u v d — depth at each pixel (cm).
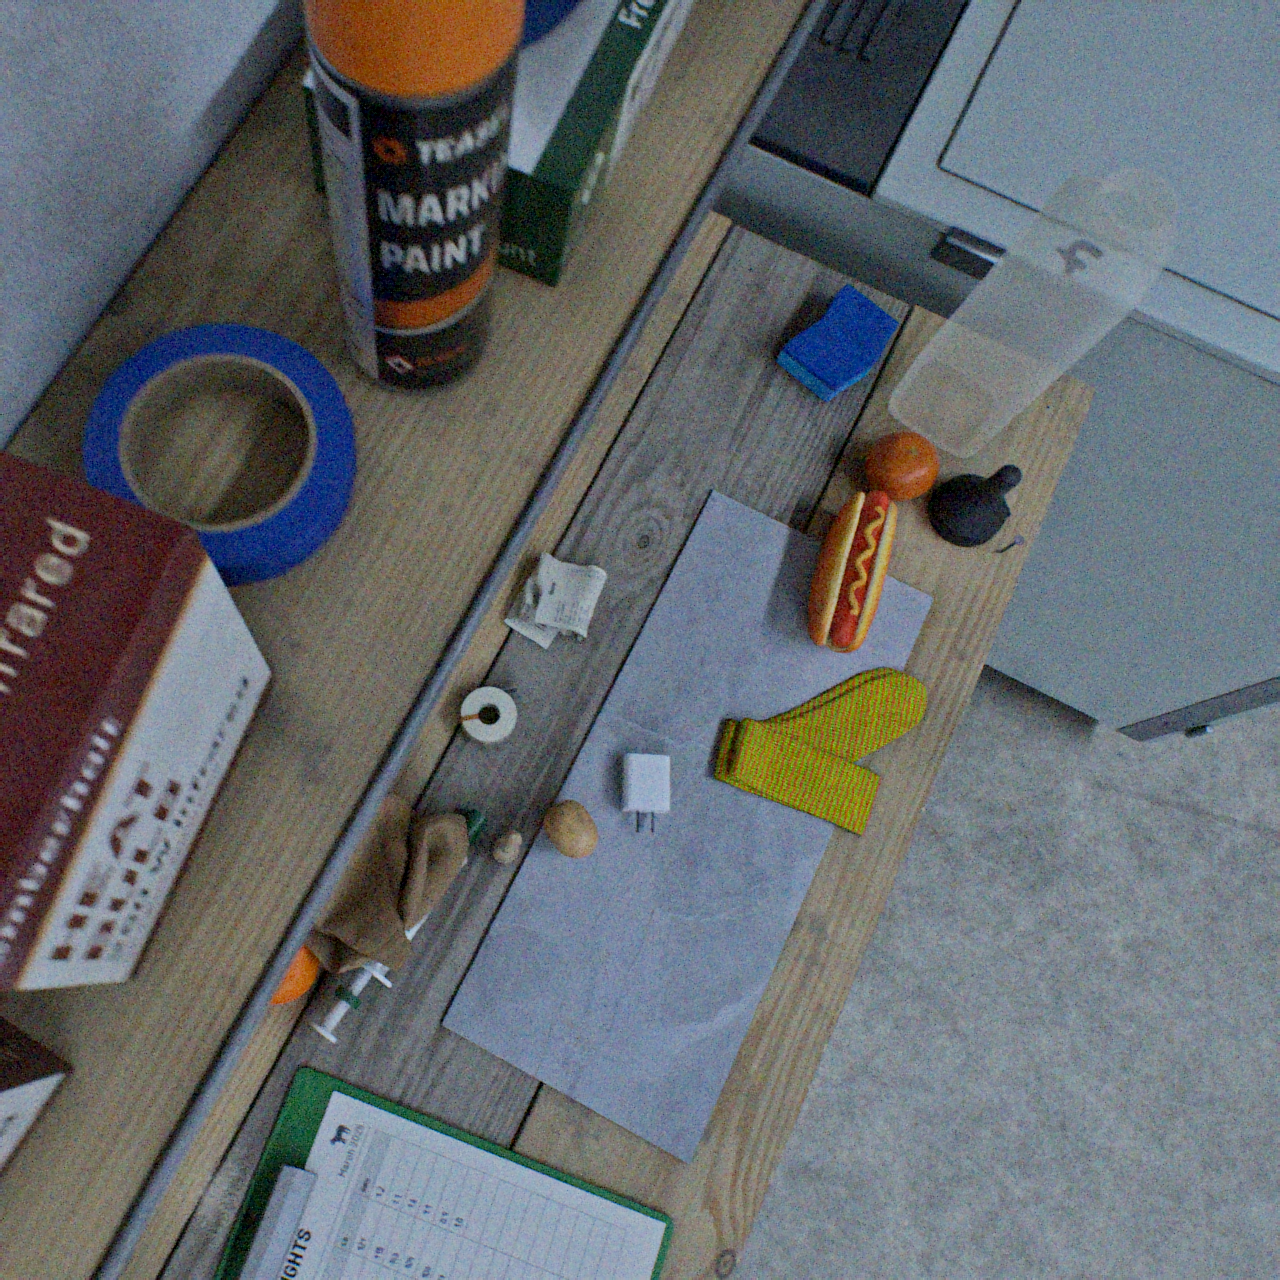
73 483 28.4
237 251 49.5
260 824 42.5
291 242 49.7
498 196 37.8
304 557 45.2
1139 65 109.9
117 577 27.7
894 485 95.0
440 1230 80.8
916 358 102.8
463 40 29.6
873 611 91.5
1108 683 165.3
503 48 31.0
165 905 40.7
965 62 110.1
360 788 43.0
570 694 92.8
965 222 104.8
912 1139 168.0
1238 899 179.7
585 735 91.9
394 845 85.6
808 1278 162.3
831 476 99.5
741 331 103.1
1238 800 184.3
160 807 35.1
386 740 43.5
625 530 97.1
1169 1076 171.7
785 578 96.0
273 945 41.2
